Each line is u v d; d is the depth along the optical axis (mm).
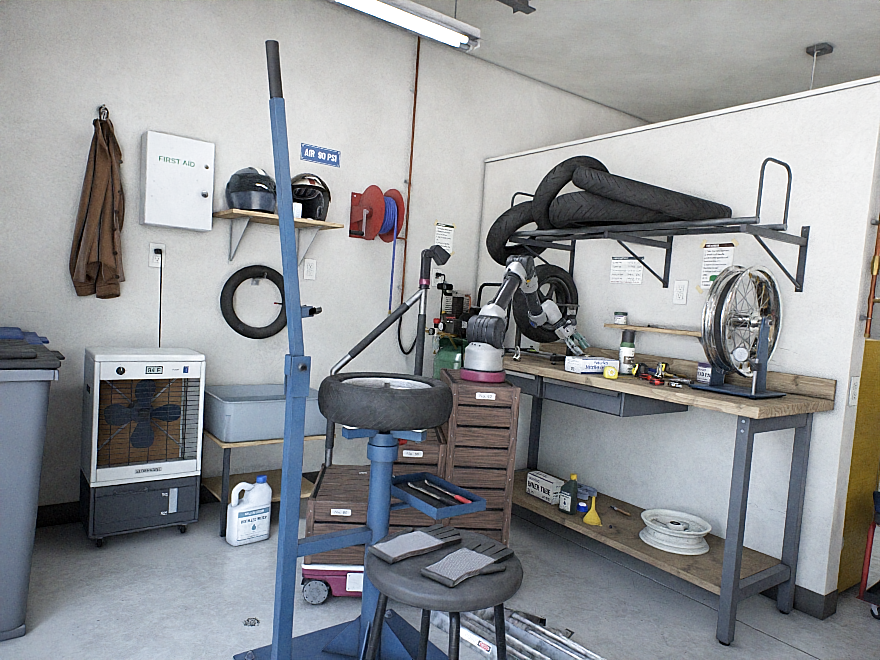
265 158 3293
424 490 2111
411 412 1743
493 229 3251
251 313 3328
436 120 3916
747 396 2302
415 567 1269
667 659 2120
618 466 3274
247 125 3221
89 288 2813
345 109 3539
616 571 2793
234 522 2768
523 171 3885
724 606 2231
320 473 2619
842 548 2661
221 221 3189
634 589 2628
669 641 2236
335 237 3578
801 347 2559
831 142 2485
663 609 2471
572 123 4643
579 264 3508
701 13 3263
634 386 2488
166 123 2994
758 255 2705
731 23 3353
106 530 2633
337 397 1766
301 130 3396
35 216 2721
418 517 2304
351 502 2282
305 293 3501
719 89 4330
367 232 3492
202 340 3189
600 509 3016
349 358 2695
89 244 2691
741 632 2339
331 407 1780
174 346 3111
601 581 2680
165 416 2868
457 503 2033
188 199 2962
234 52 3149
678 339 3005
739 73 4026
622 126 4984
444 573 1224
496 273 4072
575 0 3212
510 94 4257
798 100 2587
